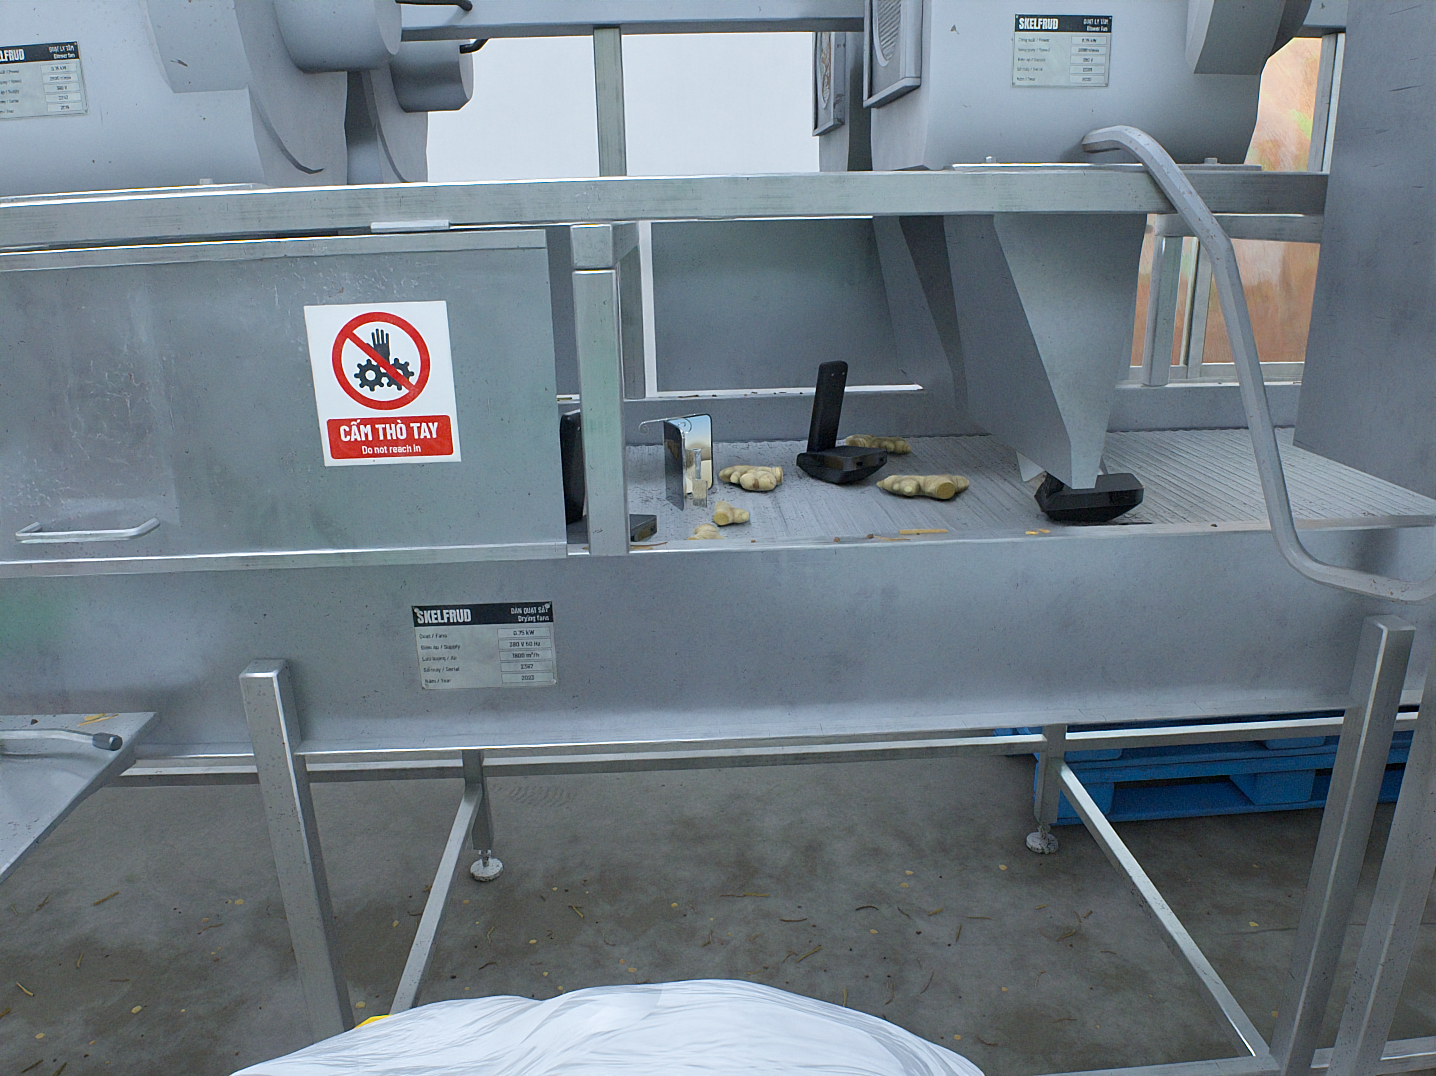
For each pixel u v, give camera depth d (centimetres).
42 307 88.5
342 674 106.7
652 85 305.8
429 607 104.7
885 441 172.0
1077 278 104.8
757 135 311.7
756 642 107.6
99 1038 170.3
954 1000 177.4
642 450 180.4
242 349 90.6
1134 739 212.1
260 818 237.2
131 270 88.0
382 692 107.5
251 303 89.4
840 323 186.7
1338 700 111.7
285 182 102.4
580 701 108.9
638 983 183.5
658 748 266.5
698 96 307.4
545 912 203.4
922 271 147.3
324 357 91.2
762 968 186.7
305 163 107.0
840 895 206.7
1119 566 106.8
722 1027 46.2
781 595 106.1
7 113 92.5
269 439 93.3
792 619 107.0
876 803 239.0
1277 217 144.7
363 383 92.1
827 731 108.7
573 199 88.7
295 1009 177.7
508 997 52.1
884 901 204.4
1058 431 106.3
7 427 91.7
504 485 95.7
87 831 231.8
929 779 248.6
